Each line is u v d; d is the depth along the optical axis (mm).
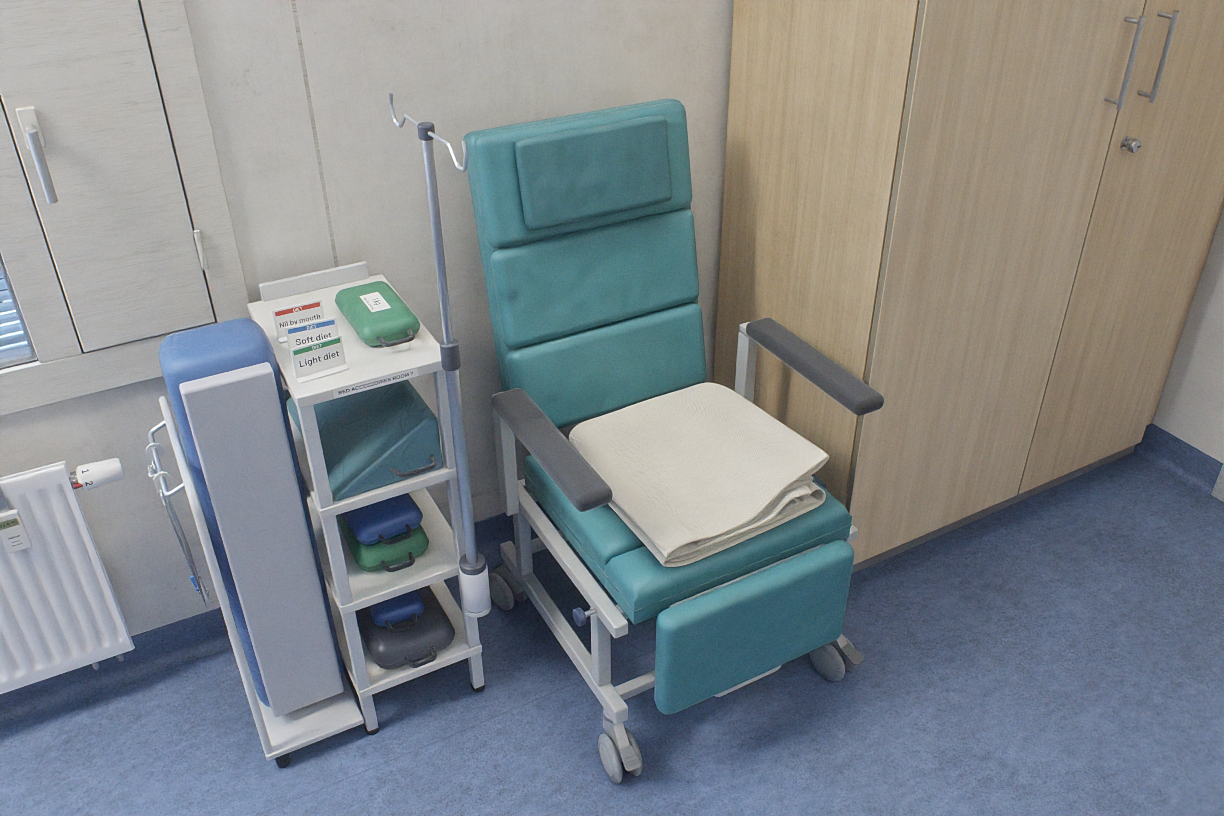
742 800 2001
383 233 2083
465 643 2176
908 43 1770
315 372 1732
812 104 2045
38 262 1776
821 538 1989
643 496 1919
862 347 2111
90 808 1991
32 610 2007
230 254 1937
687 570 1848
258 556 1858
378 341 1793
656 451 2039
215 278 1945
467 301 2258
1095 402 2616
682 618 1804
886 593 2491
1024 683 2243
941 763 2068
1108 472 2898
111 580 2160
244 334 1736
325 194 1985
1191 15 2063
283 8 1784
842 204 2046
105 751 2107
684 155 2141
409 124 1998
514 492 2121
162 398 1923
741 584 1872
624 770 2063
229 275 1956
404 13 1890
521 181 1965
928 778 2038
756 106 2214
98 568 2026
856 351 2133
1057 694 2215
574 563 1976
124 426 2011
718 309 2587
